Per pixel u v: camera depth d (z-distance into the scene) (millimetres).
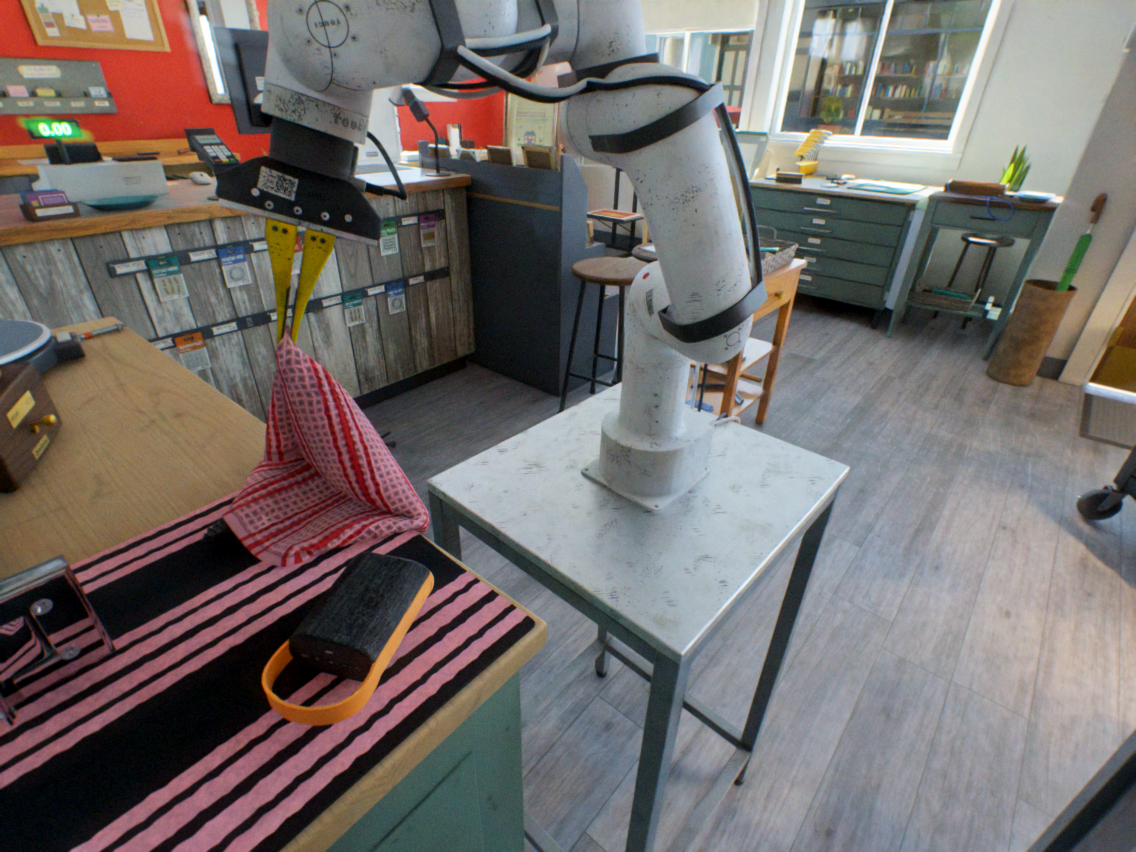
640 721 1312
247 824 338
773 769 1223
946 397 2750
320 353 2255
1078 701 1371
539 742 1266
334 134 436
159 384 839
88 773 361
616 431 726
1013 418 2578
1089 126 3105
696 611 573
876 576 1718
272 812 343
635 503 722
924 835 1117
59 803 346
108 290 1674
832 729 1302
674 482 721
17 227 1466
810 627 1550
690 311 523
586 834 1111
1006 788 1196
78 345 891
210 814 342
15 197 1837
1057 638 1530
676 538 666
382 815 412
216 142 1814
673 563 631
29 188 2738
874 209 3269
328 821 345
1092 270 2693
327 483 615
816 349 3246
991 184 3098
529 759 1234
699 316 525
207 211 1774
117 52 3095
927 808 1160
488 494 734
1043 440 2416
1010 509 2007
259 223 1922
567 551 645
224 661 433
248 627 460
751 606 1611
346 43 375
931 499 2051
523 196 2381
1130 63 2381
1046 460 2283
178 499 607
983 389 2831
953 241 3686
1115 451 2348
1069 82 3092
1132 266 2589
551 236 2352
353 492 564
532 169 2298
